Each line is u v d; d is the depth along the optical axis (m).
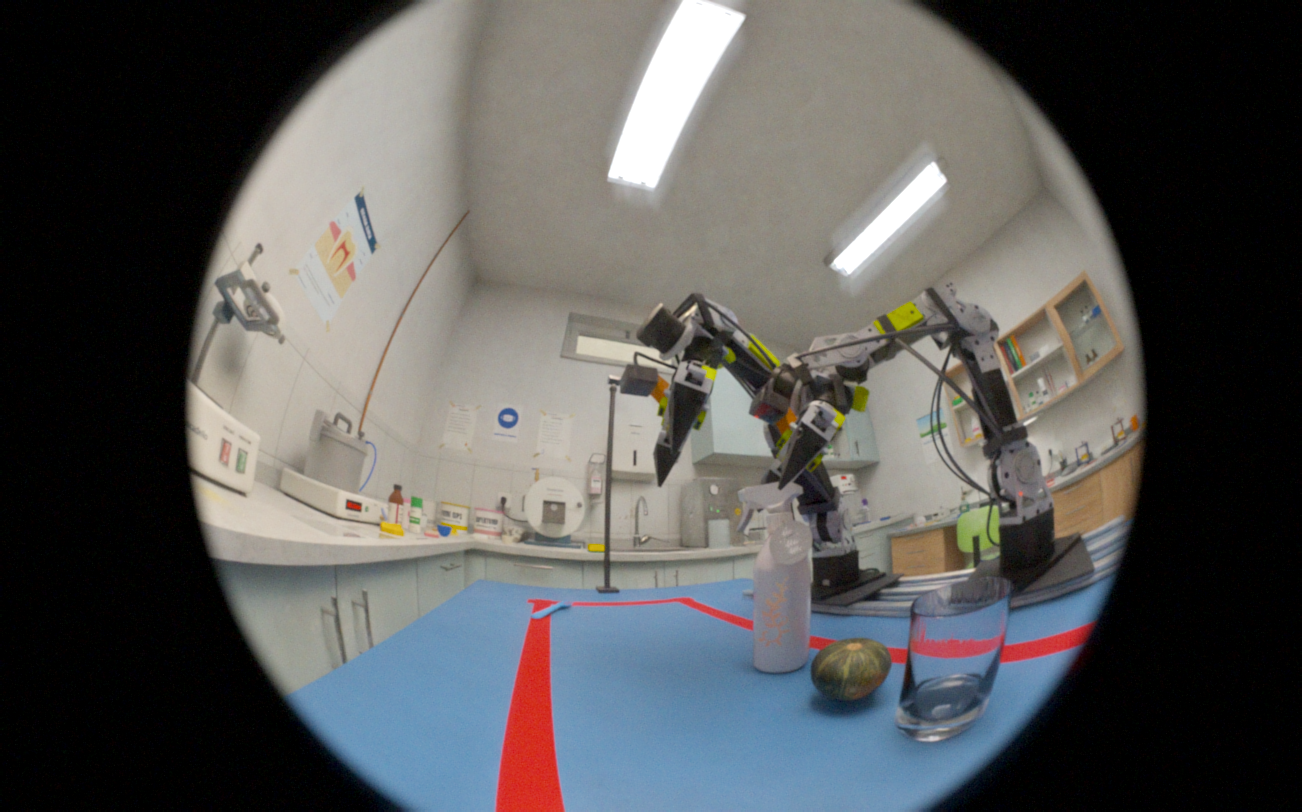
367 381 0.872
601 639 0.370
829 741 0.092
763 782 0.068
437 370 1.681
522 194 1.433
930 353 2.012
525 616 0.432
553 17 0.400
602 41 0.602
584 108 0.975
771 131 1.094
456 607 0.379
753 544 1.411
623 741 0.125
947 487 1.716
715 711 0.170
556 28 0.473
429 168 0.802
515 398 1.842
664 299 2.455
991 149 0.521
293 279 0.302
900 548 1.593
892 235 1.559
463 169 1.124
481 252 1.799
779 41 0.551
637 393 0.415
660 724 0.153
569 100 0.913
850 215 1.532
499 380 1.843
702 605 0.603
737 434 1.951
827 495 0.494
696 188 1.505
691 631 0.419
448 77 0.456
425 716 0.082
